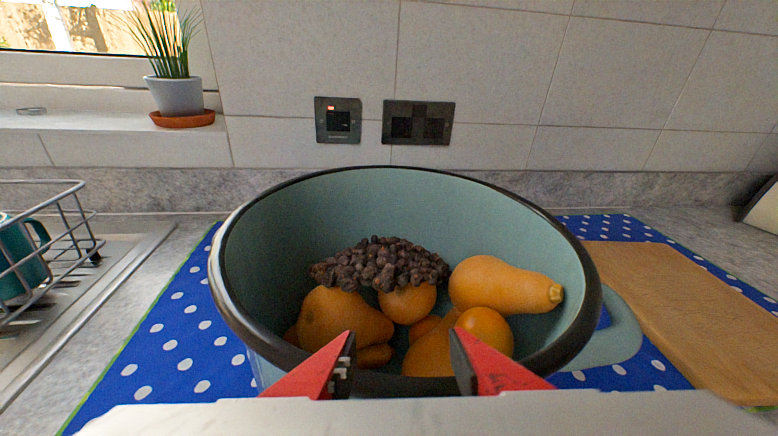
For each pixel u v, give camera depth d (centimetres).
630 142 68.3
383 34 51.1
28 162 53.4
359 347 25.5
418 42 52.4
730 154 73.9
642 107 64.4
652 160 71.6
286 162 59.8
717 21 57.5
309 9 48.0
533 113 61.7
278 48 50.1
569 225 65.5
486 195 32.0
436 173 34.5
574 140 66.1
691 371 33.3
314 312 24.5
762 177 77.5
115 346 33.7
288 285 33.2
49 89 62.1
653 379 33.8
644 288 45.0
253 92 52.8
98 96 63.9
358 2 48.4
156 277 44.0
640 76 60.9
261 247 27.0
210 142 56.0
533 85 58.9
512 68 56.7
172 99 53.9
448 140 61.3
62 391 29.1
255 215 25.3
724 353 35.2
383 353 31.6
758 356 35.1
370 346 31.3
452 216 35.9
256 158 58.6
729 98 66.2
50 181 43.2
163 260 47.5
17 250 35.7
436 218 37.1
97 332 35.2
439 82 56.2
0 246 32.7
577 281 19.8
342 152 60.3
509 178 67.3
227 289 16.0
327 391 7.3
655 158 71.4
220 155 57.4
